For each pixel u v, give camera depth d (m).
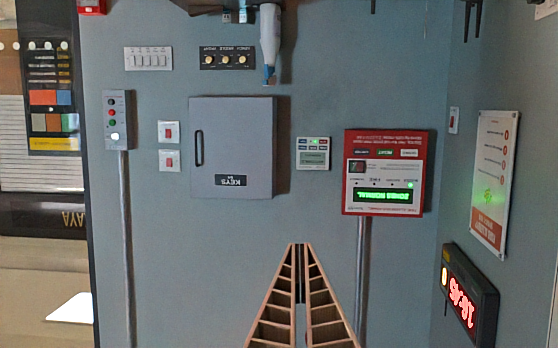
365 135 1.492
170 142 1.661
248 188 1.544
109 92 1.611
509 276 0.947
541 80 0.828
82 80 1.711
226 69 1.587
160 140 1.665
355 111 1.561
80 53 1.694
